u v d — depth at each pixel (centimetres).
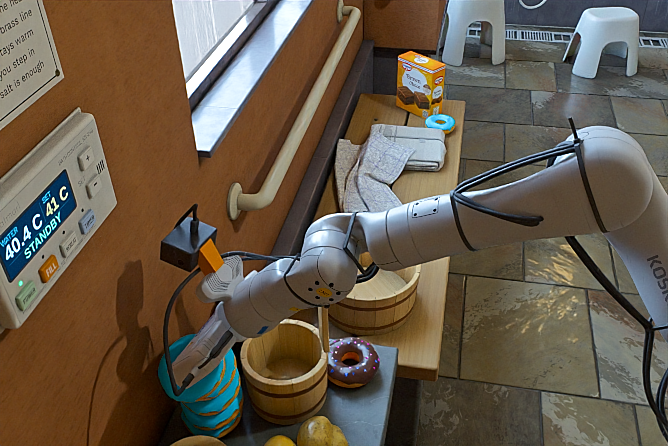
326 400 110.9
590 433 177.2
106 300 84.6
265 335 110.7
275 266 83.1
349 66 241.2
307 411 106.3
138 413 97.4
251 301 84.3
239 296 85.8
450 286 223.7
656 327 68.8
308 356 113.5
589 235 244.0
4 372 66.1
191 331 114.8
